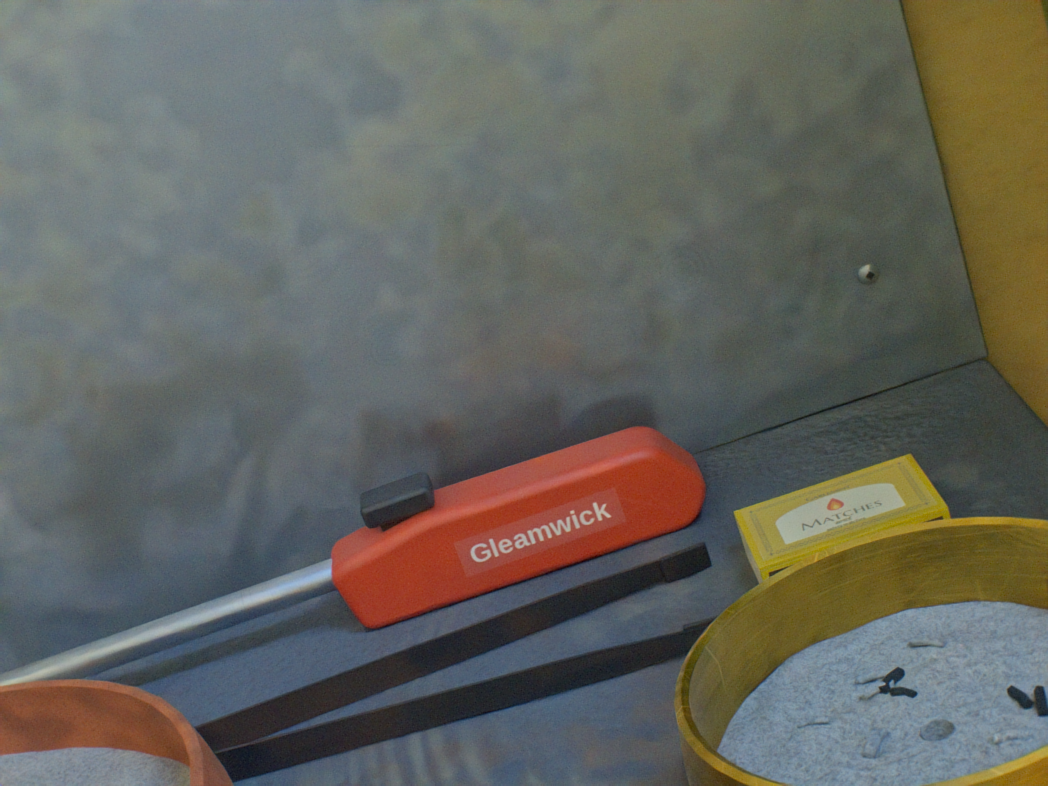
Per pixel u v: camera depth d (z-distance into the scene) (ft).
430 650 1.837
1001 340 2.089
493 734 1.718
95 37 1.887
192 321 1.996
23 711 1.650
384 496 1.928
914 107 1.971
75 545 2.075
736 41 1.934
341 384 2.032
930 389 2.050
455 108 1.937
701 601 1.810
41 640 2.112
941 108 1.994
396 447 2.062
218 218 1.960
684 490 1.922
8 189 1.934
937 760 1.263
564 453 1.952
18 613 2.099
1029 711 1.284
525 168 1.964
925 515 1.723
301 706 1.834
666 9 1.917
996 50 1.976
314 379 2.028
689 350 2.047
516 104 1.940
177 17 1.886
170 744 1.572
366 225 1.973
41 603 2.096
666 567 1.843
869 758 1.292
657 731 1.641
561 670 1.731
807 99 1.960
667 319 2.033
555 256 1.999
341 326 2.010
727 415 2.076
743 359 2.055
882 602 1.431
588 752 1.646
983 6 1.959
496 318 2.019
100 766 1.612
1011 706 1.294
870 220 2.010
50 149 1.923
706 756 1.231
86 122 1.916
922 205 2.008
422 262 1.992
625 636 1.797
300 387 2.030
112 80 1.903
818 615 1.426
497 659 1.833
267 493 2.070
